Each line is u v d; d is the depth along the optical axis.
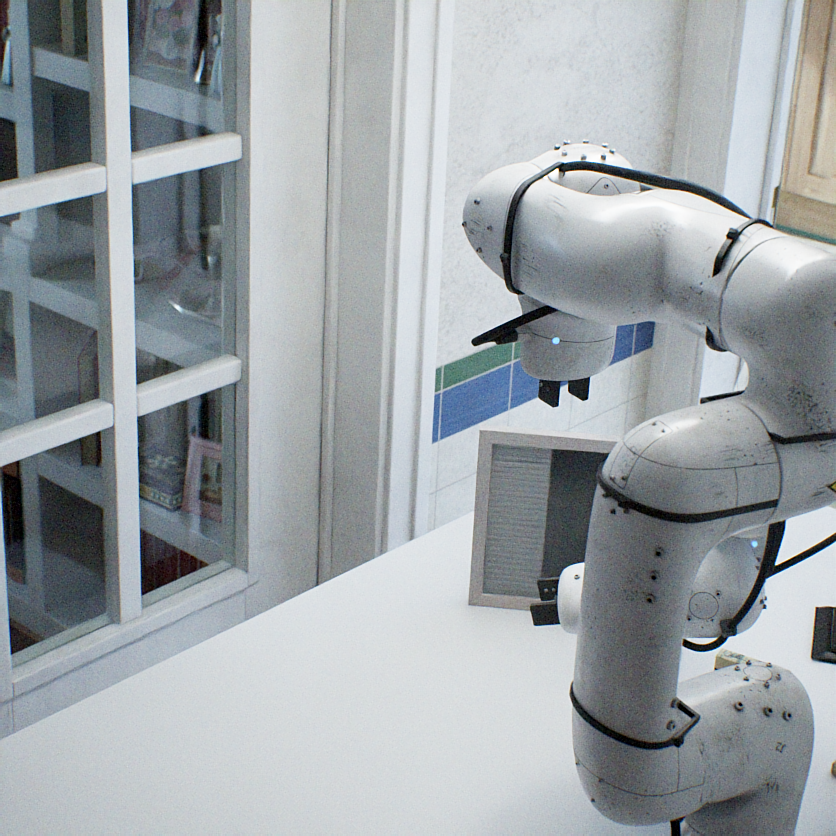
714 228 1.061
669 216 1.082
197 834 1.418
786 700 1.118
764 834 1.136
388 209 1.975
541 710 1.605
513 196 1.118
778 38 2.359
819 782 1.522
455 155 2.039
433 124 1.968
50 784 1.469
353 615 1.744
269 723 1.566
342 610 1.752
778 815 1.135
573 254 1.078
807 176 5.649
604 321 1.098
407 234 1.999
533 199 1.112
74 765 1.495
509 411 2.286
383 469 2.117
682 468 0.980
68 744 1.523
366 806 1.462
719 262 1.036
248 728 1.557
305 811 1.452
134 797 1.458
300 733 1.554
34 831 1.412
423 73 1.934
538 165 1.165
